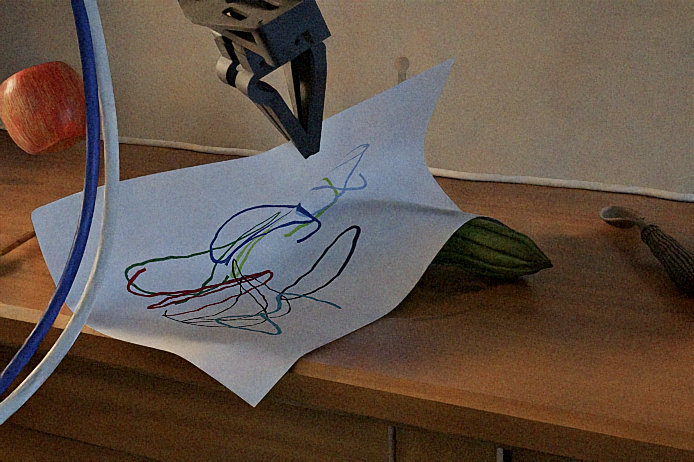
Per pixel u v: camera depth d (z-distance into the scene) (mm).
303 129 733
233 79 722
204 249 764
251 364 654
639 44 956
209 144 1175
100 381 747
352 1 1063
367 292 739
